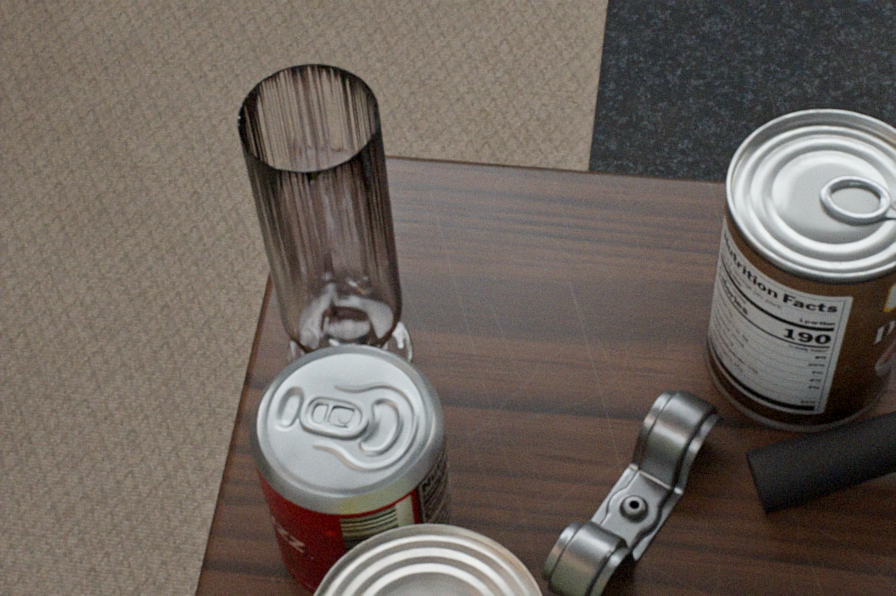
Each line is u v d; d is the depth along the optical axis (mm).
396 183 785
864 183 641
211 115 1719
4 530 1483
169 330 1585
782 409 697
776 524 687
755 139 654
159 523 1480
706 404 689
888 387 718
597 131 1681
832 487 675
